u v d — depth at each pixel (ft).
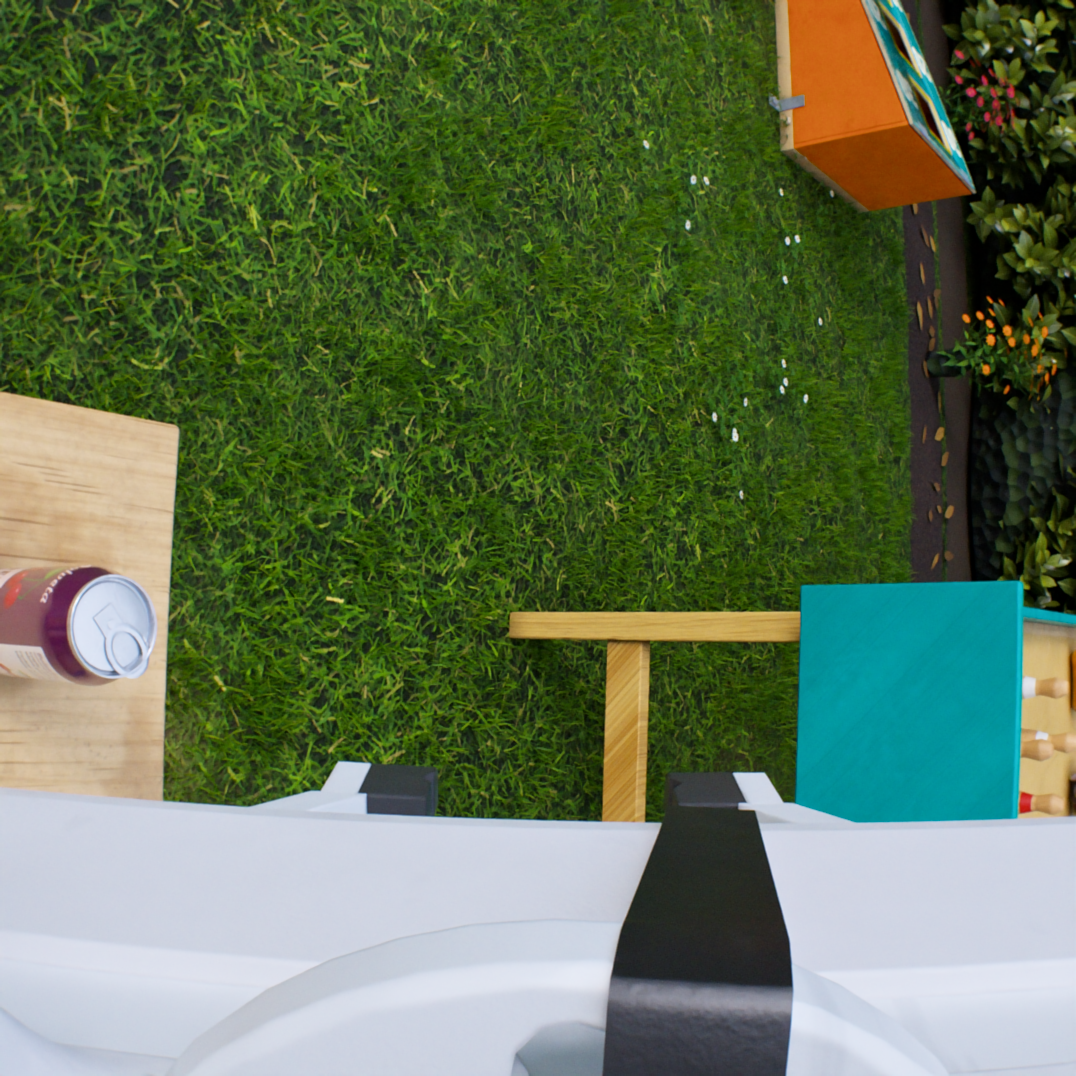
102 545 2.056
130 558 2.104
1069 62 12.090
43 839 0.350
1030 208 11.786
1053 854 0.361
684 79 7.714
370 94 5.356
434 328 5.673
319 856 0.355
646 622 5.528
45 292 4.011
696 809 0.405
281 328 4.912
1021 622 4.165
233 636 4.662
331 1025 0.195
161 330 4.424
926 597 4.386
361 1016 0.195
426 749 5.523
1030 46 12.000
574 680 6.409
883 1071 0.197
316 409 5.060
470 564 5.793
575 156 6.658
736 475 8.002
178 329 4.489
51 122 4.013
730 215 8.007
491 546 5.953
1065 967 0.286
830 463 9.255
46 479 1.967
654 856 0.296
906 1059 0.200
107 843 0.352
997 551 11.893
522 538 6.151
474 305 5.818
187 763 4.449
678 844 0.319
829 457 9.245
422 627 5.537
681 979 0.190
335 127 5.176
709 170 7.914
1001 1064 0.250
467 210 5.891
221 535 4.635
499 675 5.943
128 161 4.294
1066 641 7.413
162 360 4.426
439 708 5.606
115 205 4.250
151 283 4.387
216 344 4.637
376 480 5.335
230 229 4.699
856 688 4.526
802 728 4.650
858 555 9.552
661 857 0.295
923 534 10.858
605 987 0.195
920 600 4.400
